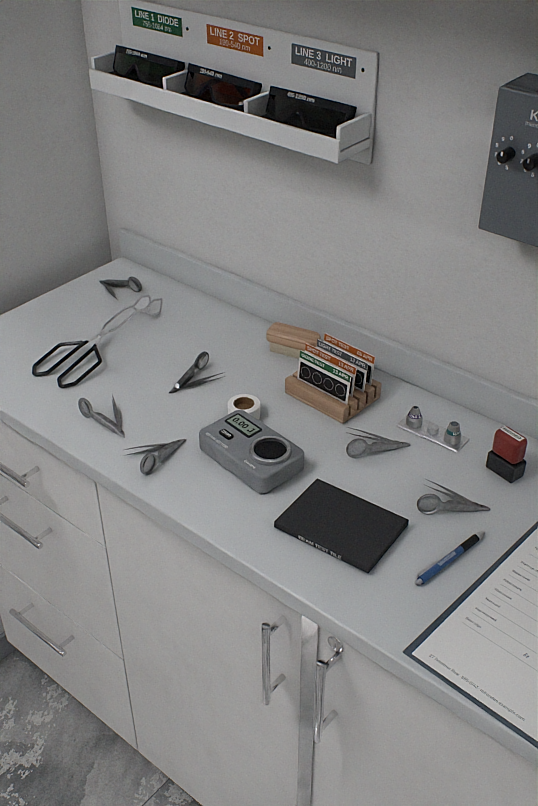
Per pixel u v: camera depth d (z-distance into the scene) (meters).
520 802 1.067
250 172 1.546
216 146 1.571
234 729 1.494
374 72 1.284
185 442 1.389
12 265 1.737
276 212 1.550
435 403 1.467
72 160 1.750
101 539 1.488
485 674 1.041
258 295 1.658
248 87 1.395
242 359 1.572
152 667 1.597
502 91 1.100
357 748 1.258
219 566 1.274
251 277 1.670
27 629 1.946
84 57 1.678
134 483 1.314
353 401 1.422
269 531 1.234
